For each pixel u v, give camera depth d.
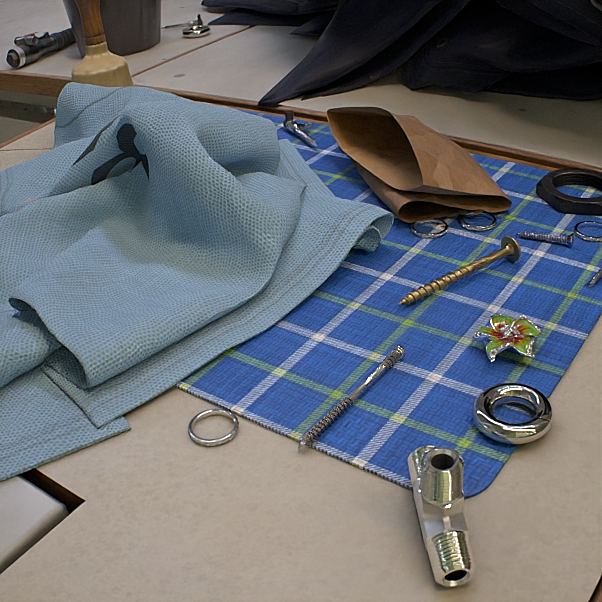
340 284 0.397
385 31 0.635
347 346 0.355
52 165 0.484
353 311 0.377
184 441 0.313
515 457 0.292
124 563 0.262
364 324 0.368
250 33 0.832
